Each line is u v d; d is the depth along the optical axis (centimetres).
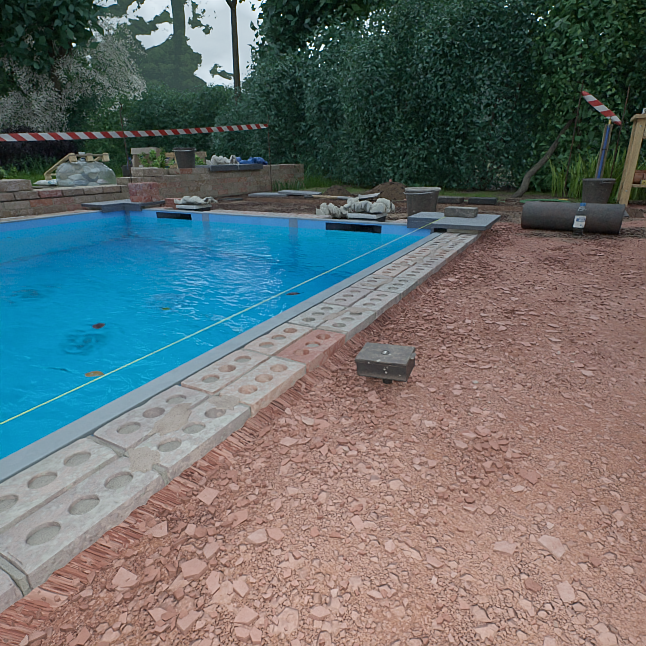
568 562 61.3
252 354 115.2
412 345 132.0
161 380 102.3
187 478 76.4
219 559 62.7
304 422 93.9
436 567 60.5
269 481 77.7
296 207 507.3
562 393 103.3
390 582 59.0
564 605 55.4
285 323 136.7
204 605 56.5
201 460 79.8
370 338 137.9
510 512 70.0
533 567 60.6
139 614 55.6
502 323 146.7
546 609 55.0
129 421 86.8
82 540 61.1
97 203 467.3
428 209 377.4
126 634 53.2
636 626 53.0
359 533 66.6
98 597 57.8
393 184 583.1
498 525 67.5
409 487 75.6
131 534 66.2
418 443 87.1
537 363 119.4
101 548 62.9
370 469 80.2
